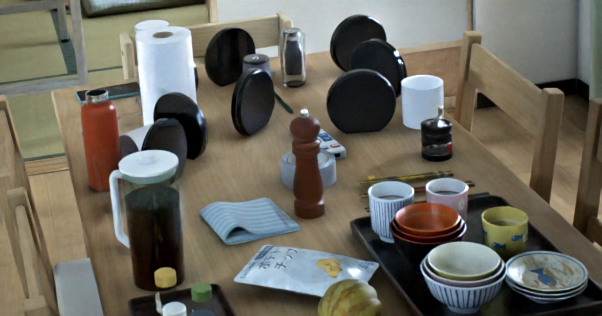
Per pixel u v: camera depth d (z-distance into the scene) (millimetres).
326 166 2391
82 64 4740
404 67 2767
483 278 1867
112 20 6212
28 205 2193
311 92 2910
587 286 1945
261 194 2400
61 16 5885
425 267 1910
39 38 6025
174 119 2466
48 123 4914
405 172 2440
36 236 2212
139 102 2945
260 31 3238
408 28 4572
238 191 2422
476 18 4581
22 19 6369
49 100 5169
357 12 4517
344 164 2501
